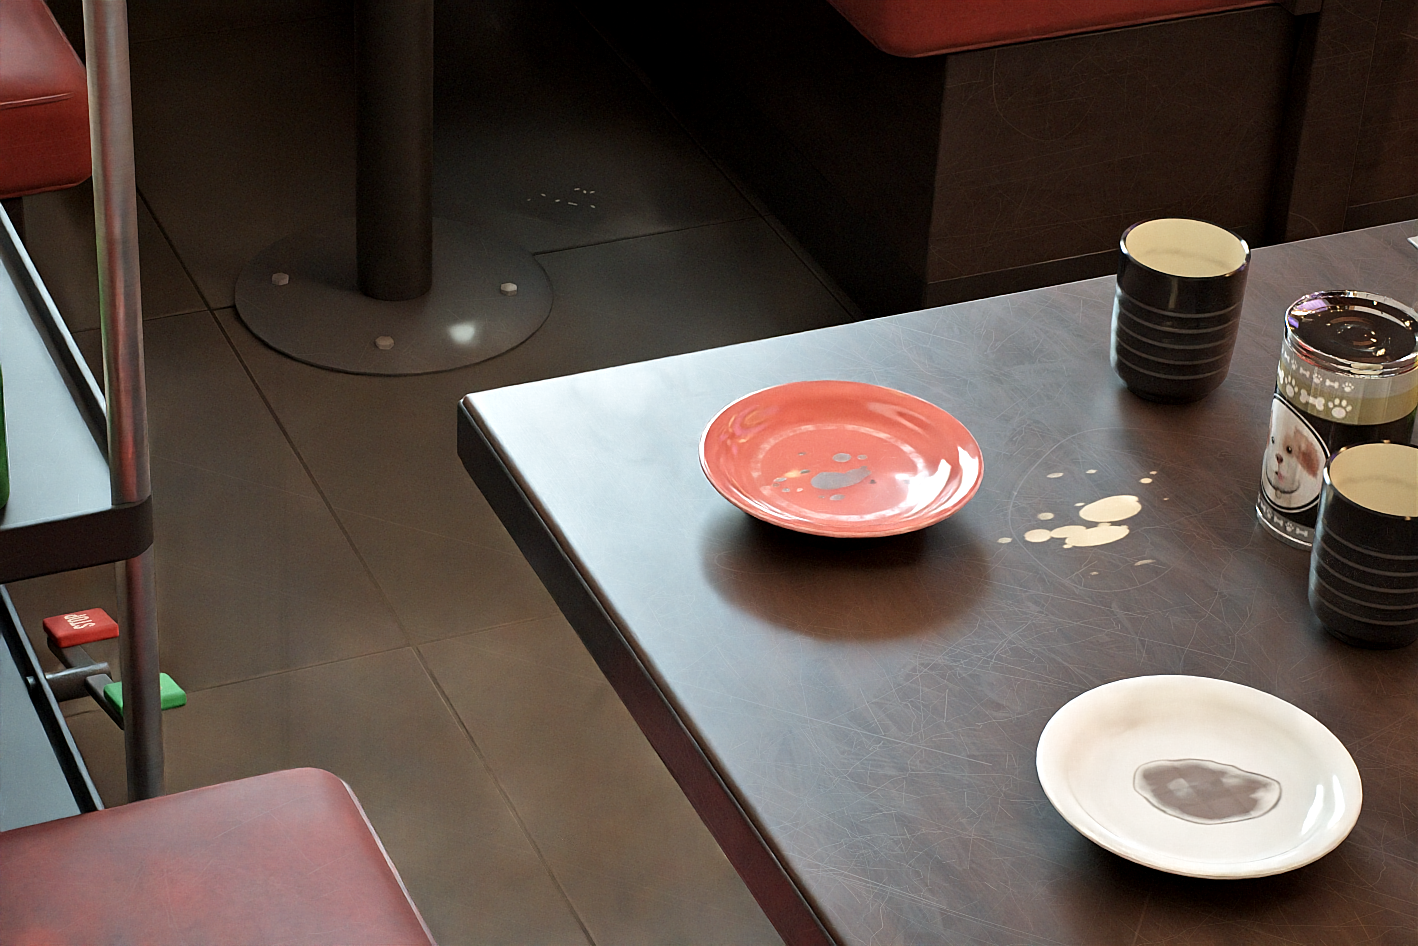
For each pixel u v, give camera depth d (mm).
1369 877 1556
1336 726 1652
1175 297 1848
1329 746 1589
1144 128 3304
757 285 3476
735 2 3598
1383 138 3438
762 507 1737
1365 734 1647
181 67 3830
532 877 2674
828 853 1552
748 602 1716
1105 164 3308
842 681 1664
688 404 1873
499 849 2701
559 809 2747
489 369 3315
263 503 3099
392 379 3292
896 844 1560
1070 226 3331
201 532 3055
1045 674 1676
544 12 3994
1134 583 1747
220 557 3023
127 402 2045
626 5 3887
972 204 3266
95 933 1905
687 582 1729
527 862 2689
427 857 2688
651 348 3362
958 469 1781
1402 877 1557
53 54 2835
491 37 3931
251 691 2860
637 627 1694
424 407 3252
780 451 1801
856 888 1532
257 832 1986
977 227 3284
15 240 2349
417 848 2697
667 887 2671
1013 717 1646
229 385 3266
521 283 3441
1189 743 1602
